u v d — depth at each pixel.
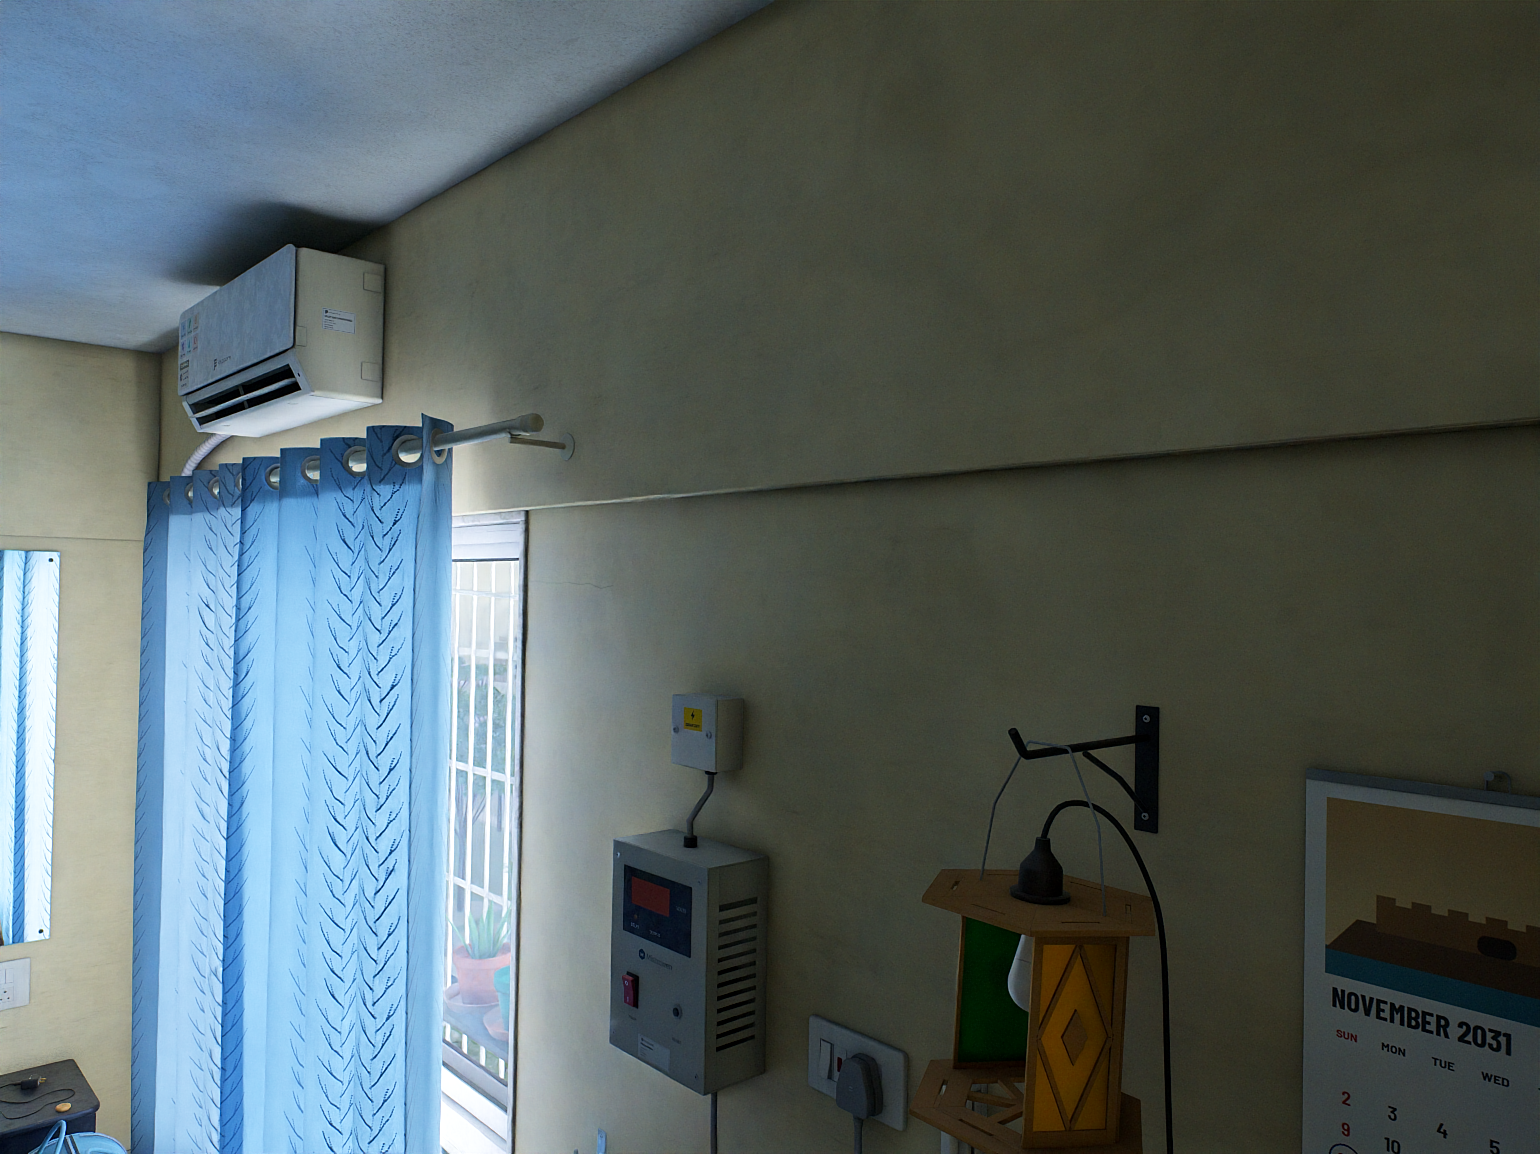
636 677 1.673
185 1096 2.834
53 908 3.535
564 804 1.816
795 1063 1.396
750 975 1.459
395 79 1.676
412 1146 1.842
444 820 1.941
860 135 1.313
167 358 3.674
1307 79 0.927
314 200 2.211
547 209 1.852
